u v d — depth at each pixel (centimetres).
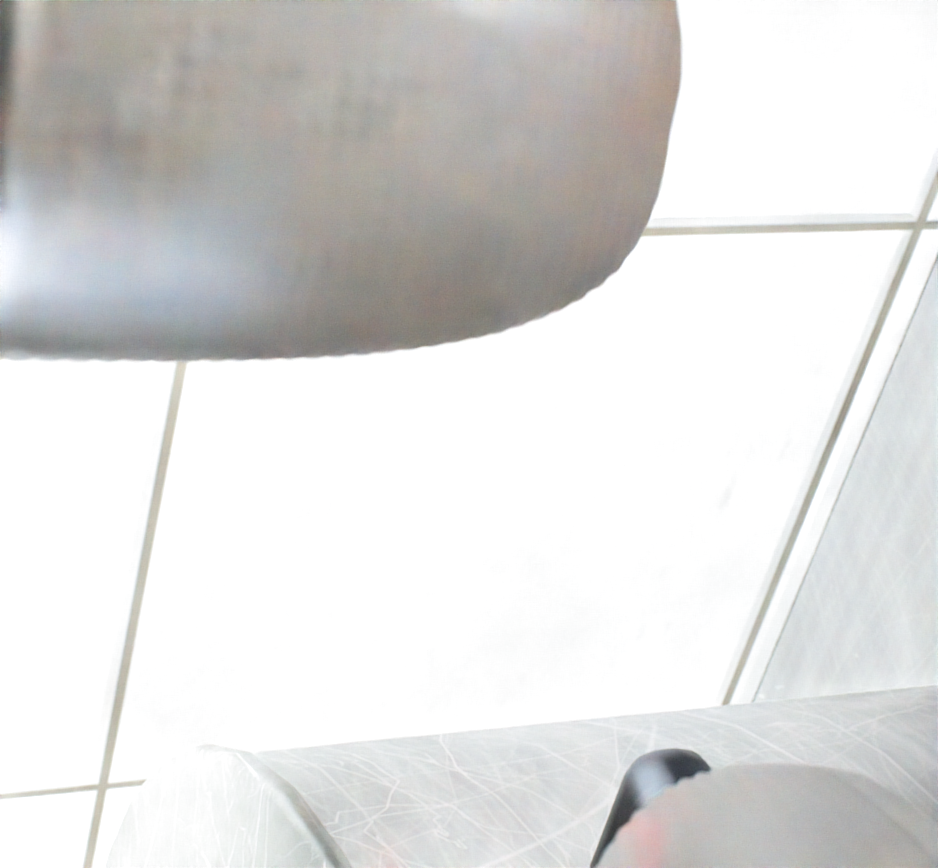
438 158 10.3
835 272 70.3
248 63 9.8
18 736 72.8
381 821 44.0
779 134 66.2
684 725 49.9
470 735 49.7
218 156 9.9
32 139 9.6
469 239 10.6
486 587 74.7
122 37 9.6
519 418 70.3
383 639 74.8
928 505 70.3
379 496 70.7
